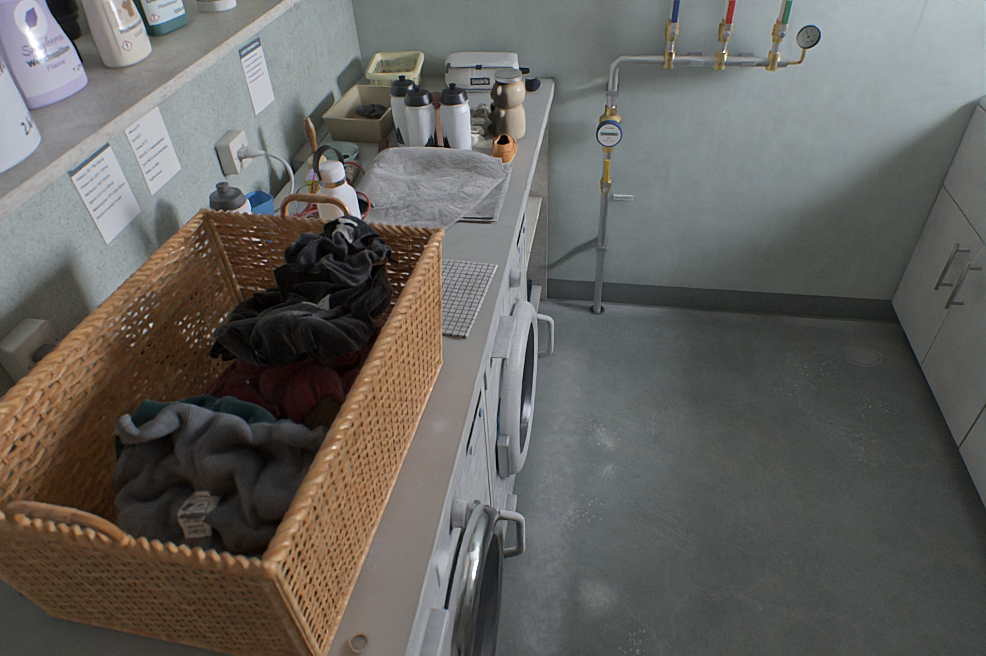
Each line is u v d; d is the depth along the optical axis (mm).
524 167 1684
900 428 2148
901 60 1957
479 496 1348
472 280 1313
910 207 2243
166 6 1022
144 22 1014
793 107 2090
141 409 821
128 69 919
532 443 2154
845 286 2479
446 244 1428
